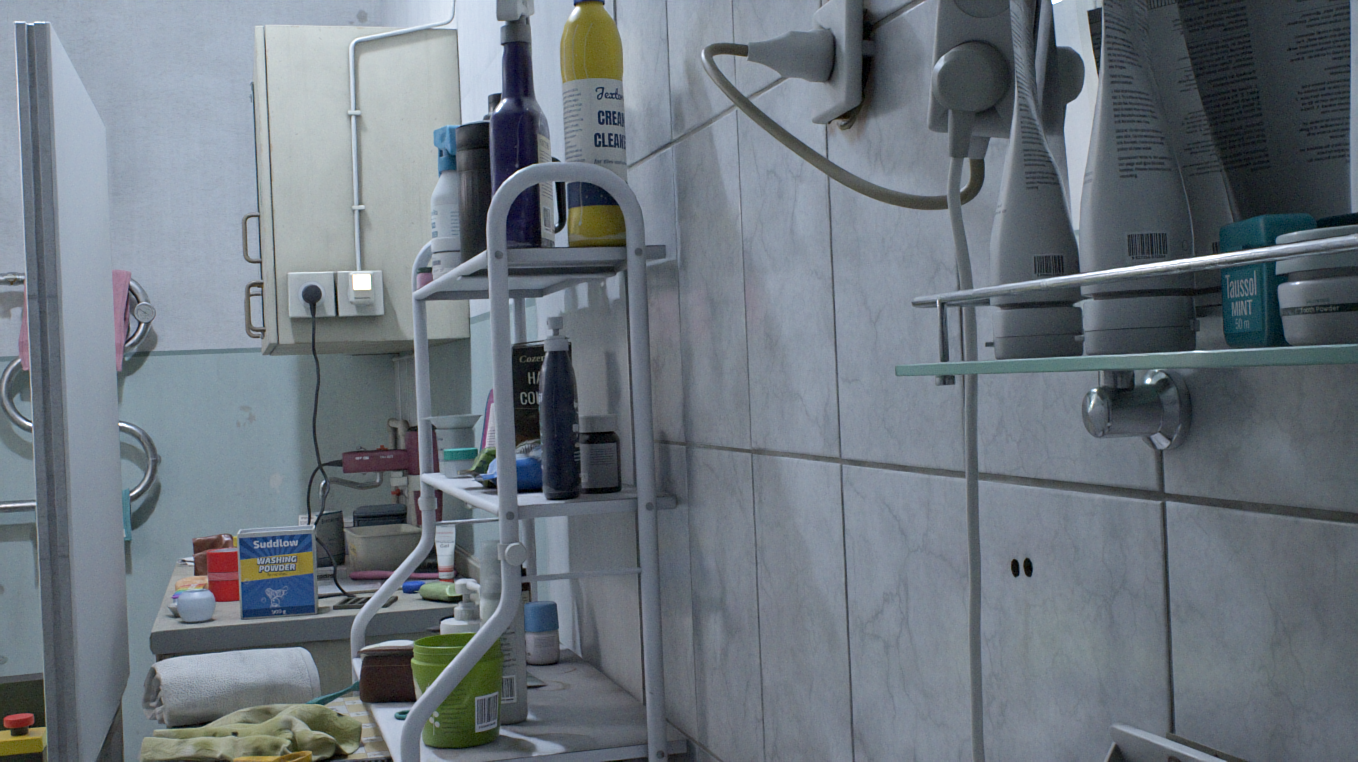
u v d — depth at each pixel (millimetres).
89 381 2405
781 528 1272
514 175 1494
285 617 2647
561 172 1503
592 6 1554
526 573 2172
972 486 826
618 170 1550
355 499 4346
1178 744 701
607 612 1944
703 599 1498
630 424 1738
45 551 2086
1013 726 899
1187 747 695
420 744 1579
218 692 1929
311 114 2887
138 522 4187
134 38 4195
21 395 4109
